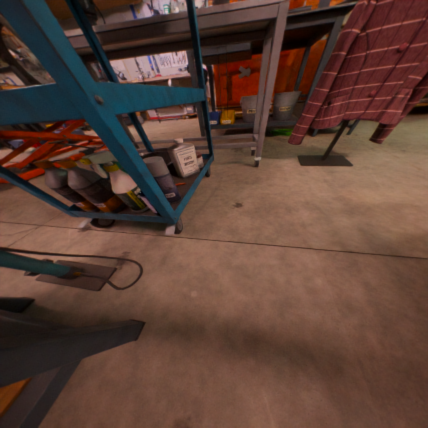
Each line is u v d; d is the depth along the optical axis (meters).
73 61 0.163
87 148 1.531
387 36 0.521
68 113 0.203
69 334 0.195
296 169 0.950
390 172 0.827
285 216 0.607
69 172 0.393
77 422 0.247
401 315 0.325
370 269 0.410
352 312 0.336
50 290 0.433
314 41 1.275
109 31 0.541
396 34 0.513
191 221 0.627
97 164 0.354
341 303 0.352
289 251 0.475
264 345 0.304
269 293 0.381
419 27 0.492
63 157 1.656
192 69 1.199
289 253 0.469
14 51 1.244
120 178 0.411
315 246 0.482
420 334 0.299
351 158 1.021
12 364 0.140
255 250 0.488
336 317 0.331
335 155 1.068
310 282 0.395
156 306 0.377
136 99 0.258
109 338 0.250
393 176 0.790
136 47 0.728
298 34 1.224
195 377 0.276
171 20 0.513
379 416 0.230
